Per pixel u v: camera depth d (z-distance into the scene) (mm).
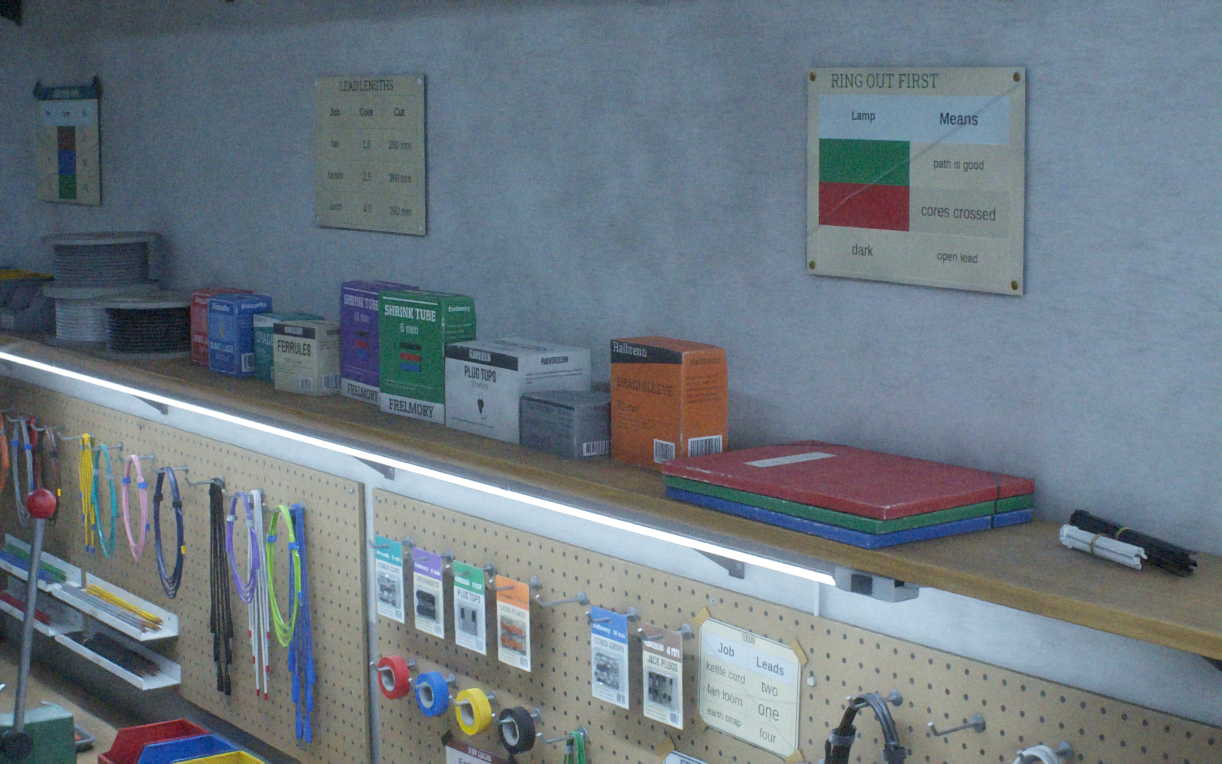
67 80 3742
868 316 2121
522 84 2575
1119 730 1881
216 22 3234
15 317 3509
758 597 2299
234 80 3198
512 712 2622
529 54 2557
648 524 2090
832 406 2176
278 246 3124
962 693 2041
